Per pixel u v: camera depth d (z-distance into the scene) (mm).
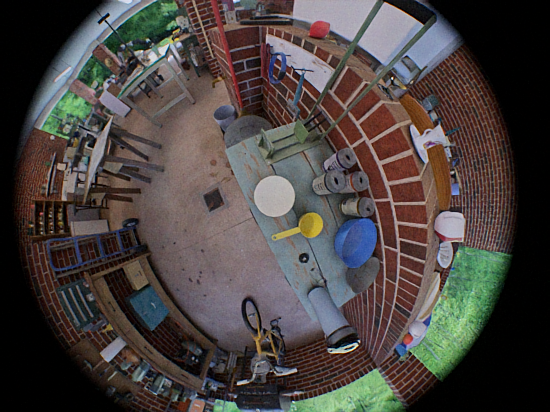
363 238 330
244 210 963
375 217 274
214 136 1007
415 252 121
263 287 916
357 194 336
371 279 279
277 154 354
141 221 944
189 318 857
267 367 467
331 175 231
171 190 971
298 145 357
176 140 1008
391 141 139
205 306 886
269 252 941
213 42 231
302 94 322
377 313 261
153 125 1033
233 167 355
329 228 344
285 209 261
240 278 921
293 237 342
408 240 149
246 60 314
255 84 494
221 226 953
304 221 342
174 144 1005
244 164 356
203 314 873
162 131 1021
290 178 353
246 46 235
